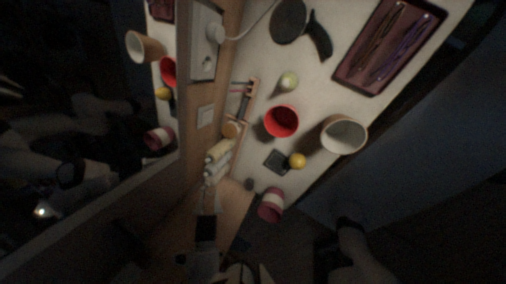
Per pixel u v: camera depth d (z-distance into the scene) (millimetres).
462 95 341
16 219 142
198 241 377
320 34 314
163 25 192
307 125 448
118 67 170
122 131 214
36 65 112
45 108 129
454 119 372
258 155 600
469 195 974
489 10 545
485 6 547
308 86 393
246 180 674
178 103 308
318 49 341
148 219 419
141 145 260
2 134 111
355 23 289
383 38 261
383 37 261
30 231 159
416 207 540
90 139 179
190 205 582
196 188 654
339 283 458
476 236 1071
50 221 176
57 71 125
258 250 3121
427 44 255
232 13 333
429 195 498
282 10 329
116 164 231
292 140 497
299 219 1996
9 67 99
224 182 729
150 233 465
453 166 423
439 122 392
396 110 957
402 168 499
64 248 220
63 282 243
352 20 289
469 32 632
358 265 443
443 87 354
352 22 291
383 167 528
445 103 366
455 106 359
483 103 326
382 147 497
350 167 586
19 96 111
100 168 209
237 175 729
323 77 366
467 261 1204
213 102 460
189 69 317
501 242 983
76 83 142
